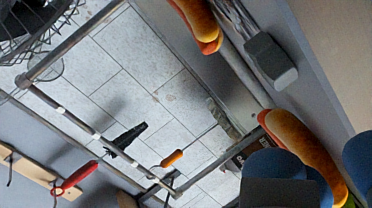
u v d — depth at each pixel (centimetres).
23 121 89.2
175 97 98.3
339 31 17.6
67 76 85.7
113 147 79.4
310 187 11.4
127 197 111.5
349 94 20.3
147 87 93.9
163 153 108.2
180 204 123.4
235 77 98.3
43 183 99.4
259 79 67.2
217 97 100.5
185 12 50.3
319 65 18.5
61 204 107.9
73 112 91.5
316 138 42.9
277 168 15.1
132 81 91.6
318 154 42.0
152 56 89.4
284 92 41.4
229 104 103.0
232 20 34.5
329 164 42.1
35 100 86.7
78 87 88.1
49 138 94.1
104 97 91.8
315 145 42.2
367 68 19.6
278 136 43.0
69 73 85.5
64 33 80.0
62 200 107.1
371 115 21.9
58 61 83.1
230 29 47.5
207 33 48.4
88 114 93.2
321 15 16.8
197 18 49.0
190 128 106.0
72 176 96.7
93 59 85.3
